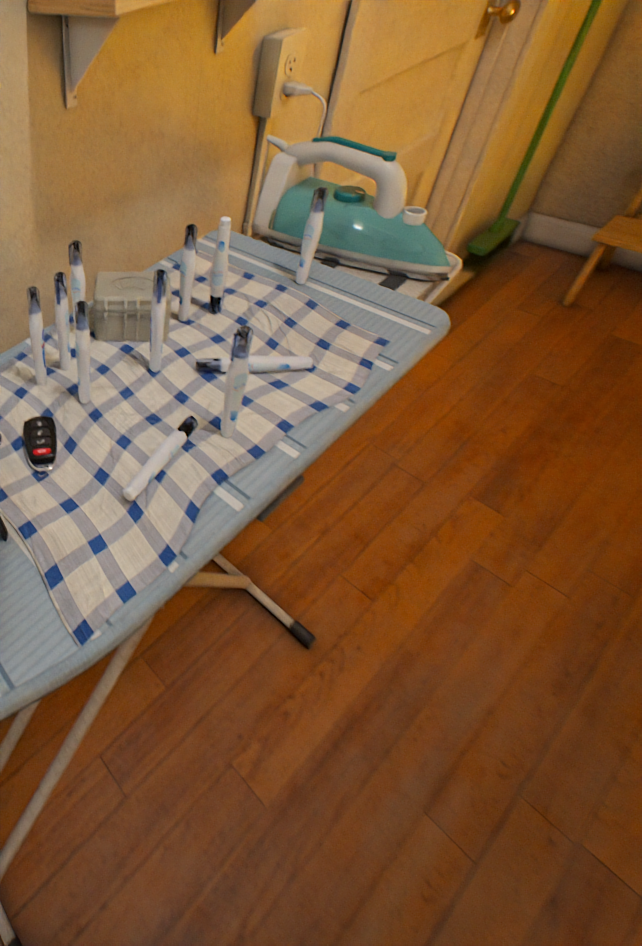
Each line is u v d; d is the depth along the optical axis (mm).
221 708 1137
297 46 861
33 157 709
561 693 1074
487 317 1928
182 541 472
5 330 818
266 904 912
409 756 1033
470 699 1088
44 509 520
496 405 1630
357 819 977
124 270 915
